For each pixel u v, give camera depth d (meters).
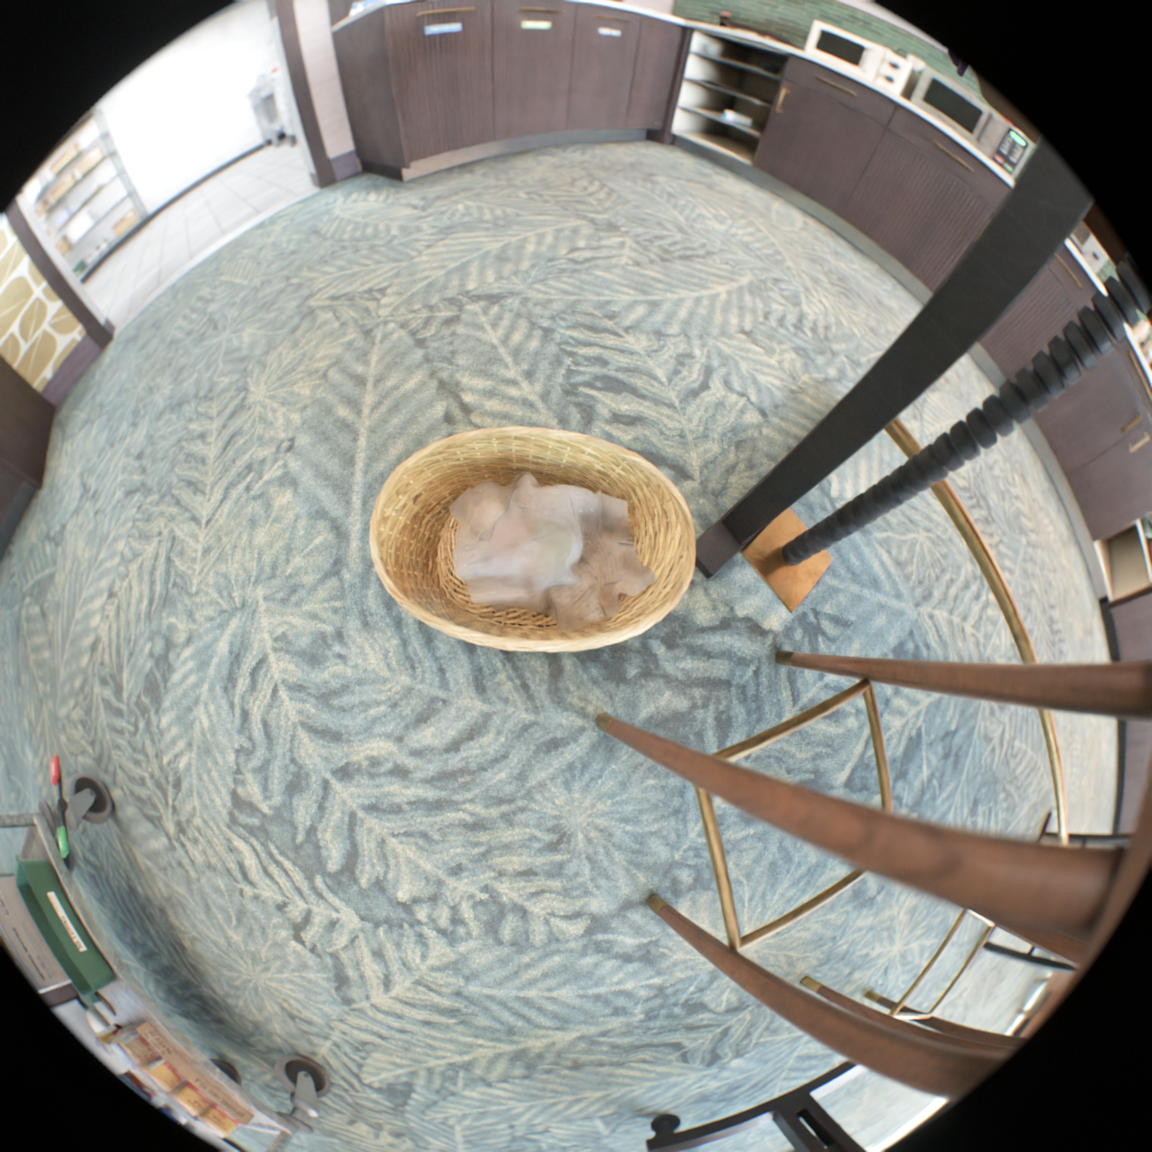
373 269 0.796
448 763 0.516
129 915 0.323
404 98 0.597
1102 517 0.549
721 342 0.754
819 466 0.378
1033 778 0.493
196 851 0.426
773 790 0.196
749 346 0.759
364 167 1.045
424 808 0.496
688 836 0.498
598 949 0.442
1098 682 0.069
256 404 0.667
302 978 0.376
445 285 0.771
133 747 0.461
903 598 0.614
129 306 0.866
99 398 0.697
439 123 0.773
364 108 0.669
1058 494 0.816
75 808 0.291
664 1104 0.295
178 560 0.569
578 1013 0.399
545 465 0.579
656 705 0.550
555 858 0.485
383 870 0.464
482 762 0.519
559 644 0.457
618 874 0.481
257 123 1.363
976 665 0.198
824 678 0.568
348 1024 0.351
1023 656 0.349
